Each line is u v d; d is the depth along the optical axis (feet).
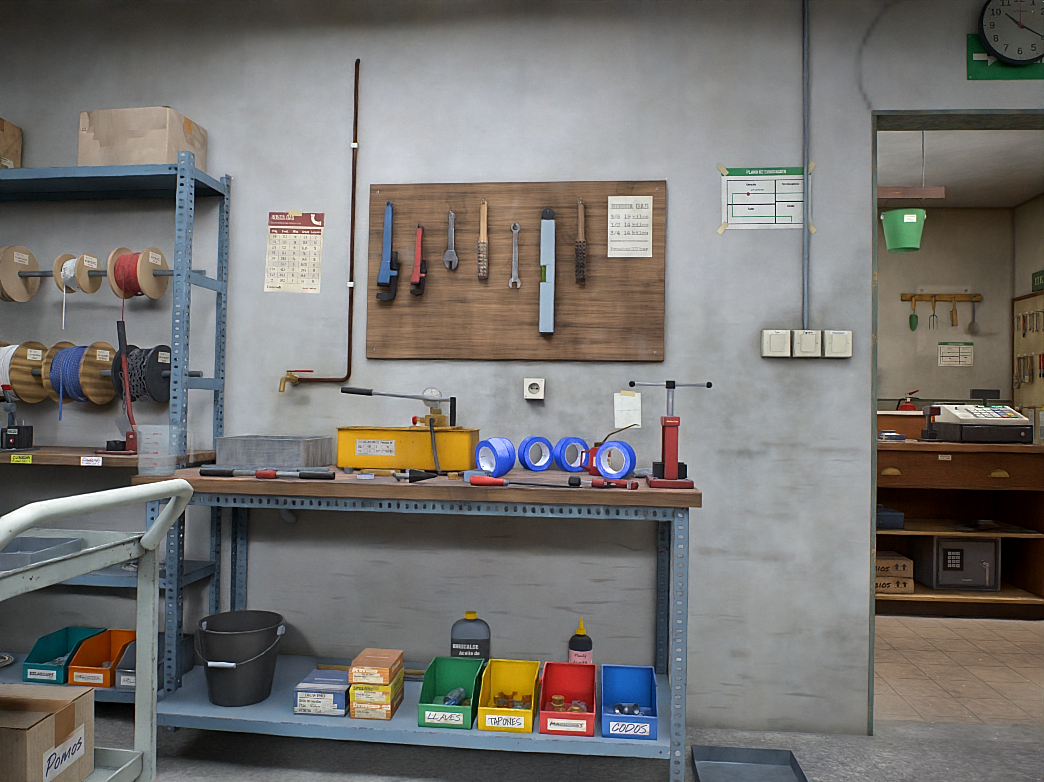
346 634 9.058
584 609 8.786
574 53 8.966
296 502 7.182
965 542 13.876
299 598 9.127
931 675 10.398
